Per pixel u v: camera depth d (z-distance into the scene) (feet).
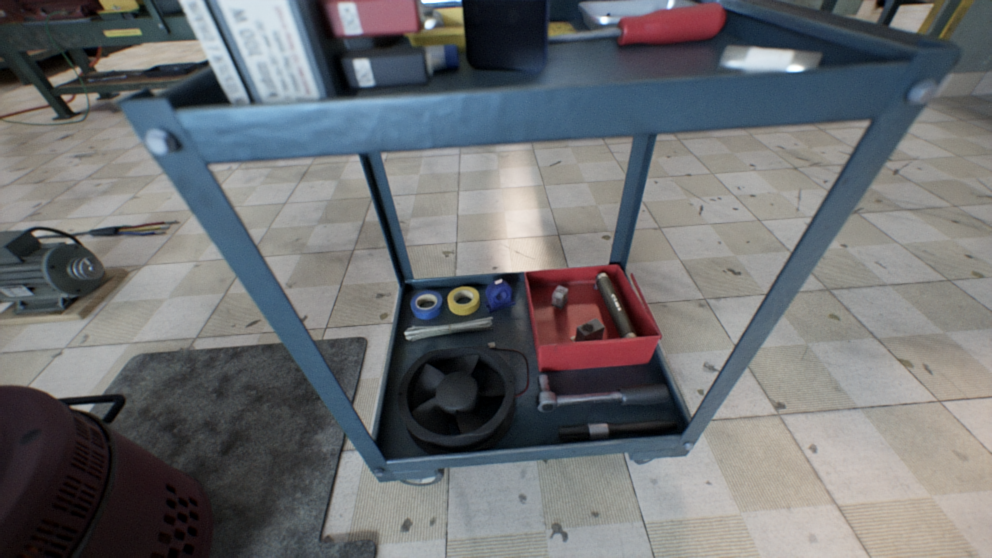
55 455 1.214
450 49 1.085
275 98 0.774
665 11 1.177
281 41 0.710
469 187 4.520
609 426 1.786
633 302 2.264
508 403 1.782
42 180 5.124
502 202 4.245
